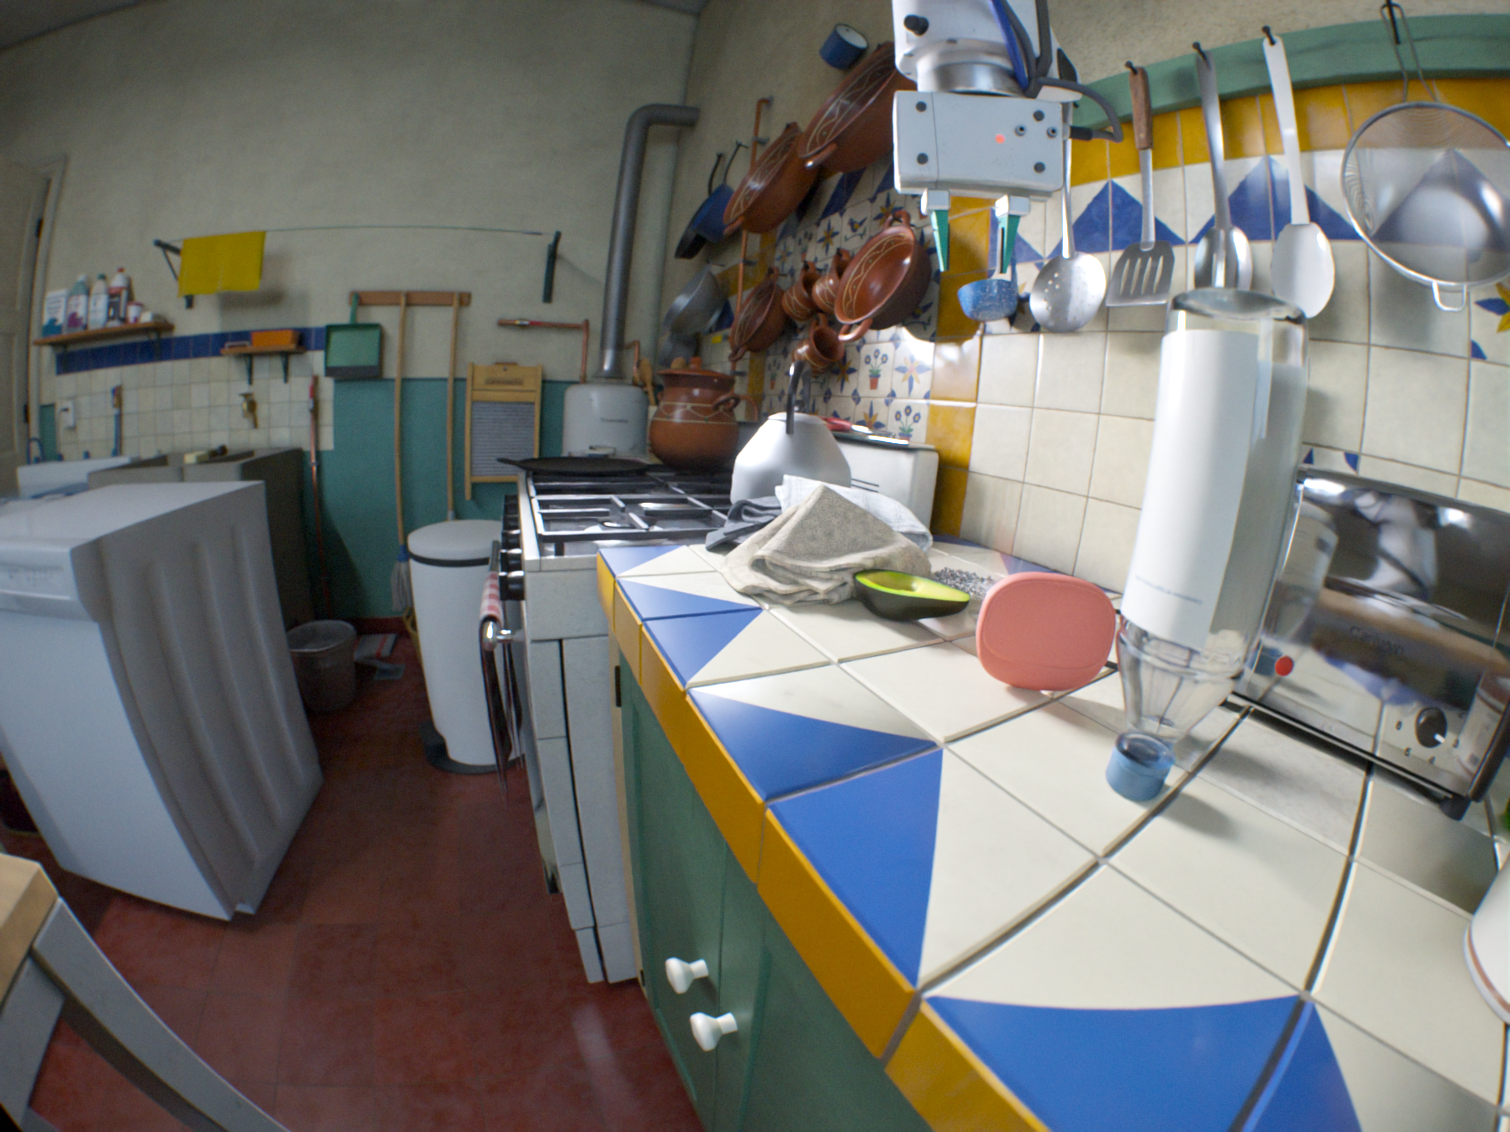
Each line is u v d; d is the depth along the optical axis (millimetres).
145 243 1050
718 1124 397
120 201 900
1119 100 446
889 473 830
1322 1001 77
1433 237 186
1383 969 73
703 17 1857
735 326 1314
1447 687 140
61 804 364
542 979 762
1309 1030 69
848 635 398
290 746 968
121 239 966
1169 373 181
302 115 1274
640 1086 584
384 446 1874
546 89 1757
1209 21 316
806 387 854
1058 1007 109
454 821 1128
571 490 1050
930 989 124
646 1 1782
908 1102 133
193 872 509
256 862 705
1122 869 166
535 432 2106
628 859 626
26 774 317
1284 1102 51
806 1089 220
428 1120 411
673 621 396
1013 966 127
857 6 888
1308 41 221
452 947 772
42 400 886
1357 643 197
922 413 862
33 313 743
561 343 2136
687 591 464
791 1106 239
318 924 694
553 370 2151
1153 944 125
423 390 1904
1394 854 122
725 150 1596
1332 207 281
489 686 756
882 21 825
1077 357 595
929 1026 115
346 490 1829
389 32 1319
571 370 2188
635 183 1839
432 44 1440
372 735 1371
